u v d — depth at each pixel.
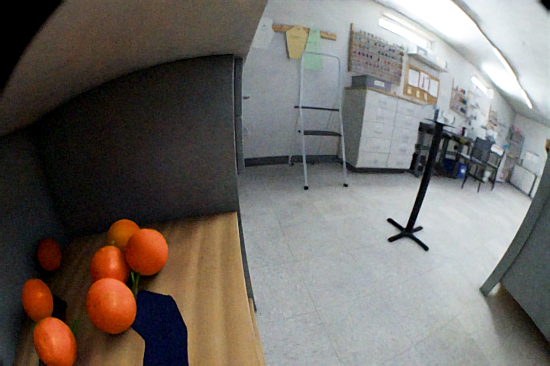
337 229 1.256
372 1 1.284
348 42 1.643
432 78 2.109
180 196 0.414
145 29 0.095
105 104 0.226
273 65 1.650
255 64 1.591
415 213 1.124
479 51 1.424
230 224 0.433
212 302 0.265
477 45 1.295
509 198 2.521
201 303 0.261
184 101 0.304
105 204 0.340
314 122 2.170
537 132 2.532
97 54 0.087
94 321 0.140
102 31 0.054
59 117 0.167
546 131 2.185
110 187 0.328
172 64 0.248
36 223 0.182
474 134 2.533
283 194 1.633
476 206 1.842
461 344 0.582
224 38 0.193
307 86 1.889
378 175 2.251
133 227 0.299
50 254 0.200
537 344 0.419
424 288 0.863
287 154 2.308
